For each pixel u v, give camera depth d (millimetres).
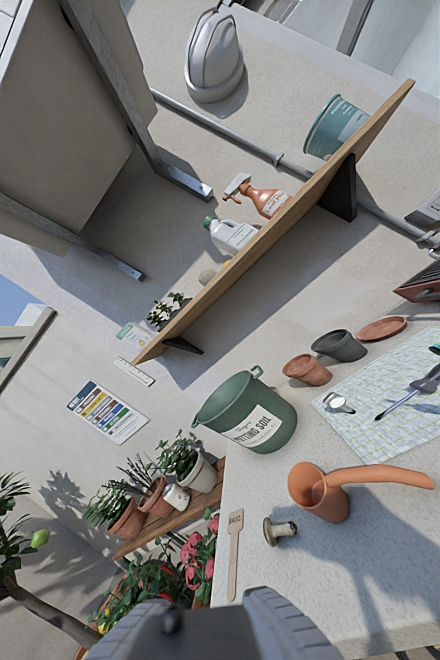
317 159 540
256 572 248
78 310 802
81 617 875
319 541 227
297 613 78
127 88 411
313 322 624
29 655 741
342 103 395
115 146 514
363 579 179
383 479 203
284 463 366
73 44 347
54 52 340
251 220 604
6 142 382
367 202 518
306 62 505
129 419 850
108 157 523
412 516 190
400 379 328
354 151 413
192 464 655
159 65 574
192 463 661
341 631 164
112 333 790
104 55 355
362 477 214
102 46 345
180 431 739
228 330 687
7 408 1012
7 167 409
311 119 526
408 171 505
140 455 885
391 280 559
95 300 776
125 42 386
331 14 1265
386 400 314
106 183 572
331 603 181
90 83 397
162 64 572
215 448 794
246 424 399
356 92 497
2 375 944
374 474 209
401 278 553
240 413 398
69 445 970
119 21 361
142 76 443
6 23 307
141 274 678
